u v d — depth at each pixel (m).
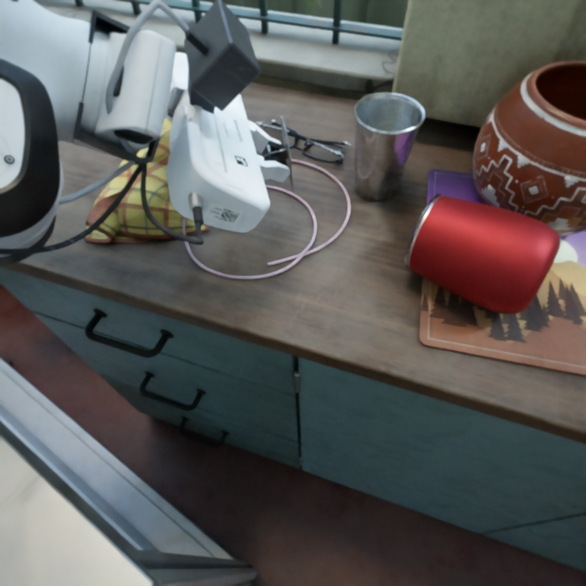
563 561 0.817
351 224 0.465
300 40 0.651
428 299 0.401
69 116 0.283
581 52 0.414
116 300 0.428
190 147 0.307
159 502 0.845
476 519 0.769
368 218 0.470
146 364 0.648
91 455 0.889
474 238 0.339
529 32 0.415
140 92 0.259
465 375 0.359
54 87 0.268
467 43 0.440
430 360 0.367
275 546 0.918
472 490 0.622
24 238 0.286
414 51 0.463
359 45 0.640
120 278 0.422
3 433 0.345
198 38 0.287
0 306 1.295
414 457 0.584
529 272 0.322
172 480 0.998
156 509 0.828
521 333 0.379
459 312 0.393
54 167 0.263
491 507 0.666
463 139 0.556
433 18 0.432
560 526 0.624
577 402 0.344
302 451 0.784
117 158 0.537
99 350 0.672
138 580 0.277
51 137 0.260
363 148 0.431
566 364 0.361
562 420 0.336
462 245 0.343
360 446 0.628
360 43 0.644
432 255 0.361
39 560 0.284
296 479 0.998
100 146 0.297
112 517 0.750
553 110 0.345
